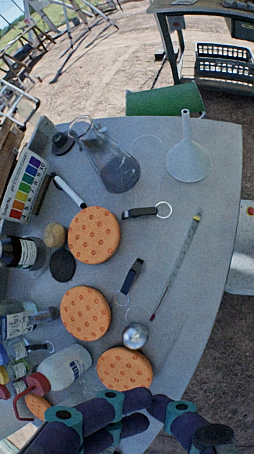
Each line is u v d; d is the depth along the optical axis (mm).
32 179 362
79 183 365
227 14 348
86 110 1494
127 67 1458
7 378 267
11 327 274
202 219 272
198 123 299
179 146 254
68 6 2009
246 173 945
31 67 2474
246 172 946
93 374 285
